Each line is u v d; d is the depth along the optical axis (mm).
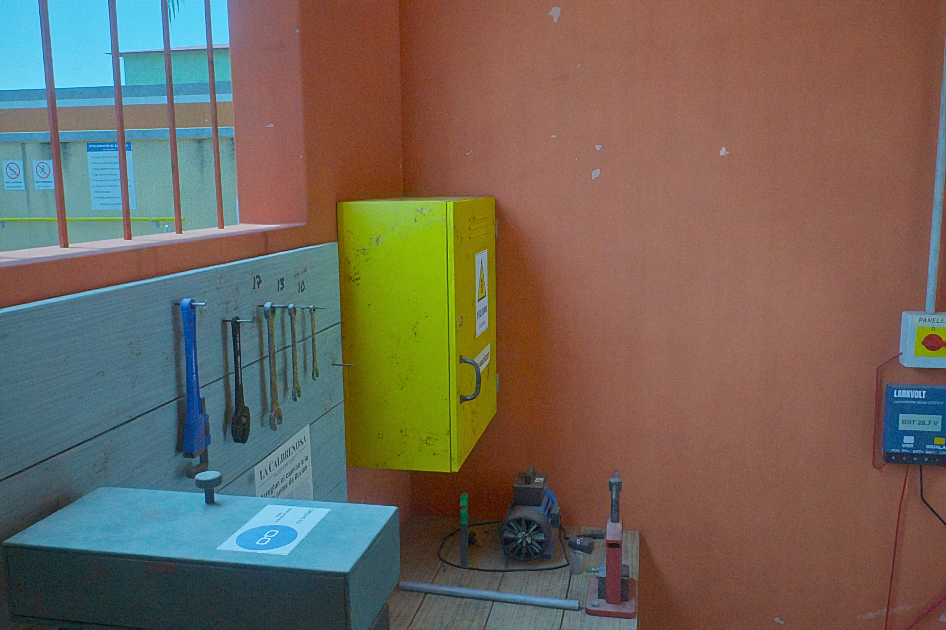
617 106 2151
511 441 2349
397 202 1776
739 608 2292
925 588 2184
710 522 2271
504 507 2383
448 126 2246
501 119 2215
